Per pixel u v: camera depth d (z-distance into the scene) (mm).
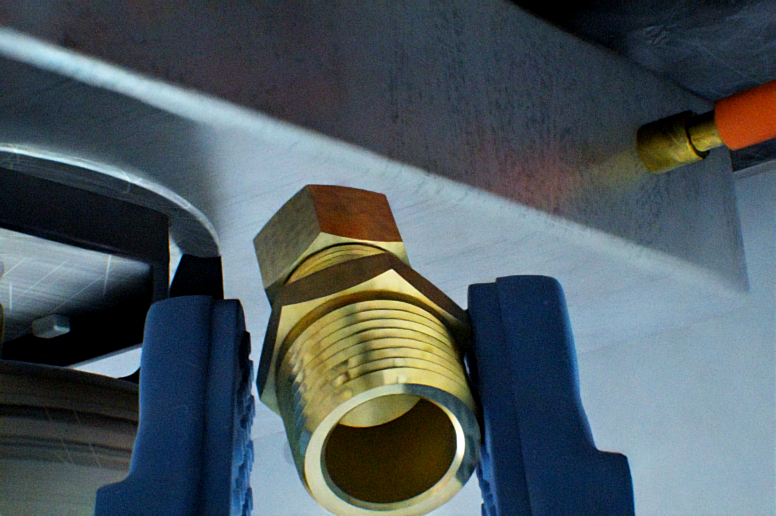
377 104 447
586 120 527
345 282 213
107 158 417
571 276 541
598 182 523
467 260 517
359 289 212
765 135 528
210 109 400
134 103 388
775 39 612
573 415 202
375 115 445
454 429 207
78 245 432
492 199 479
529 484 192
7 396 391
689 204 565
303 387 205
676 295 572
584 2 571
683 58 621
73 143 406
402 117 454
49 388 399
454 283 537
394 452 216
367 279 212
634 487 740
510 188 485
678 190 561
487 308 219
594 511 189
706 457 723
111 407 411
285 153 424
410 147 454
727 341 726
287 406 208
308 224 229
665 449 734
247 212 461
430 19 475
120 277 502
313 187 235
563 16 580
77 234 429
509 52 502
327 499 206
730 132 530
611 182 529
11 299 512
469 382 208
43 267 487
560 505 189
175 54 393
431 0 478
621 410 750
